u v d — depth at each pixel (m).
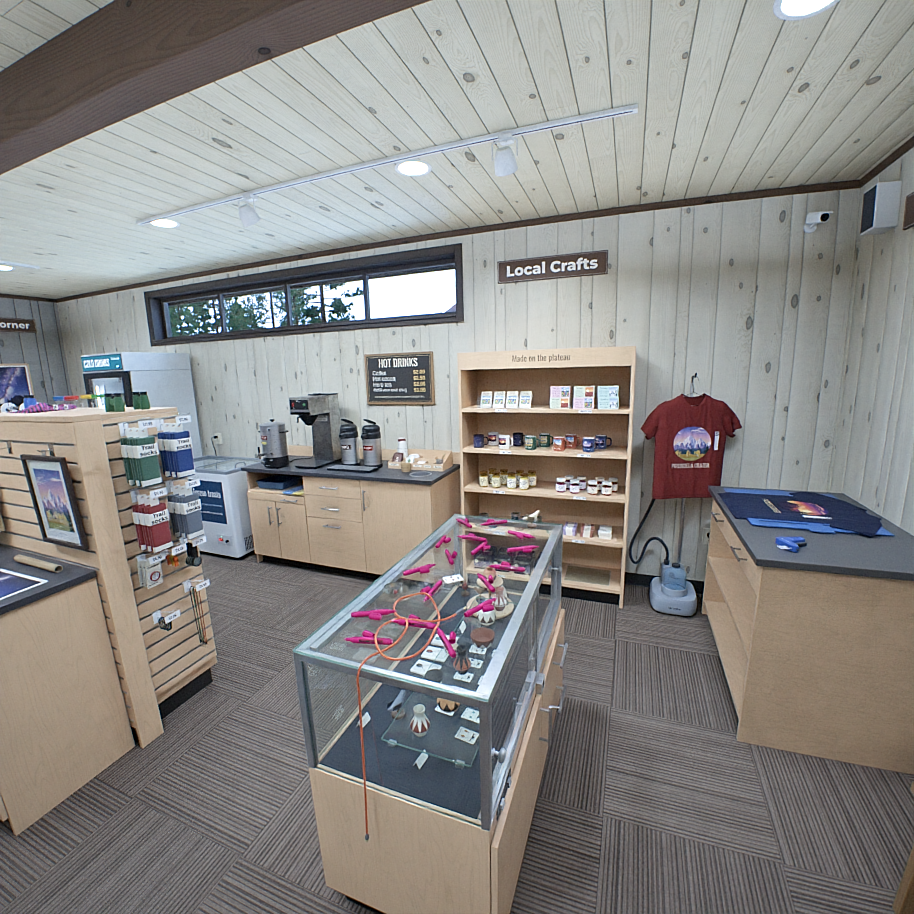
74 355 5.359
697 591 3.232
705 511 3.113
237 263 4.097
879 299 2.258
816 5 1.211
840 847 1.437
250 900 1.355
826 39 1.353
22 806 1.553
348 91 1.635
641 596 3.221
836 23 1.281
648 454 3.179
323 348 3.998
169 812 1.652
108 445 1.839
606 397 2.895
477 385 3.520
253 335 4.240
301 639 2.806
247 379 4.393
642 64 1.506
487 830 1.048
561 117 1.848
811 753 1.815
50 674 1.648
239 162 2.148
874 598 1.628
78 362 5.350
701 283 2.854
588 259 3.060
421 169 2.310
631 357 2.741
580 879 1.402
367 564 3.524
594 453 2.966
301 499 3.642
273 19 1.003
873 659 1.666
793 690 1.796
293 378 4.184
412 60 1.472
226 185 2.404
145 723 1.966
